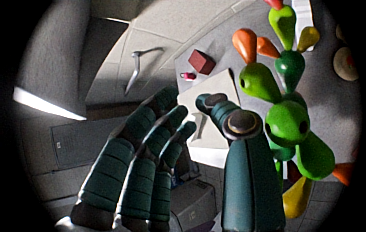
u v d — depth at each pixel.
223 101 0.115
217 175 1.428
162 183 0.112
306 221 0.440
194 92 0.404
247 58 0.084
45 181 0.508
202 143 0.403
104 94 0.729
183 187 1.583
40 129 0.595
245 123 0.072
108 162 0.064
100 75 0.444
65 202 0.585
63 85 0.080
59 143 0.543
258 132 0.065
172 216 0.973
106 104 1.054
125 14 0.187
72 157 0.605
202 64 0.295
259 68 0.074
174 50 0.422
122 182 0.066
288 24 0.066
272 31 0.172
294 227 0.519
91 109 1.077
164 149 0.153
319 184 0.451
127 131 0.096
